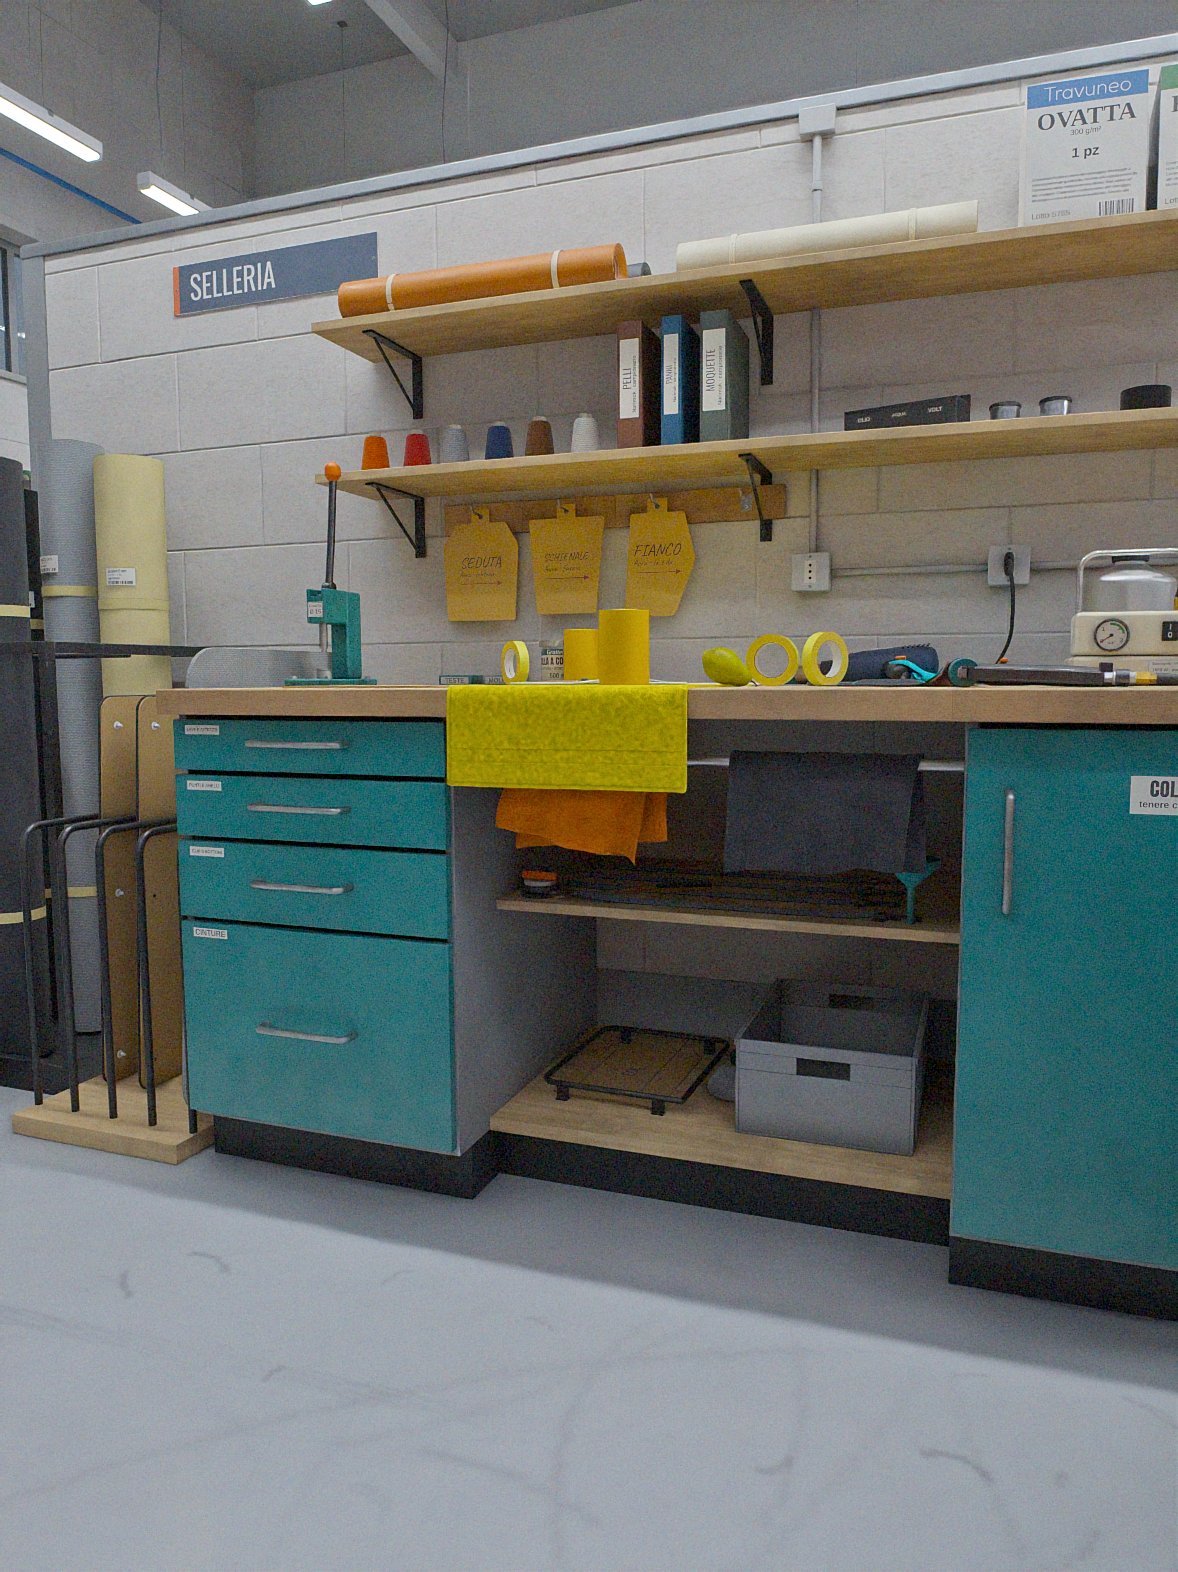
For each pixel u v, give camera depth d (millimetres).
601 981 2464
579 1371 1407
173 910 2307
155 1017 2280
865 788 1526
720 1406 1337
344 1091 1870
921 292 2058
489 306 2138
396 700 1721
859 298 2092
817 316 2145
